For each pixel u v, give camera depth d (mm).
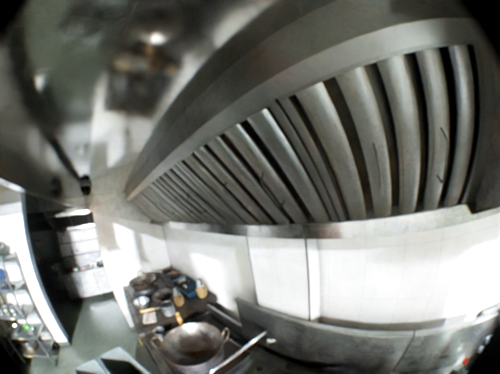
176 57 280
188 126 511
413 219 328
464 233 226
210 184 693
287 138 422
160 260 2369
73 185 984
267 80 285
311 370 553
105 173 977
